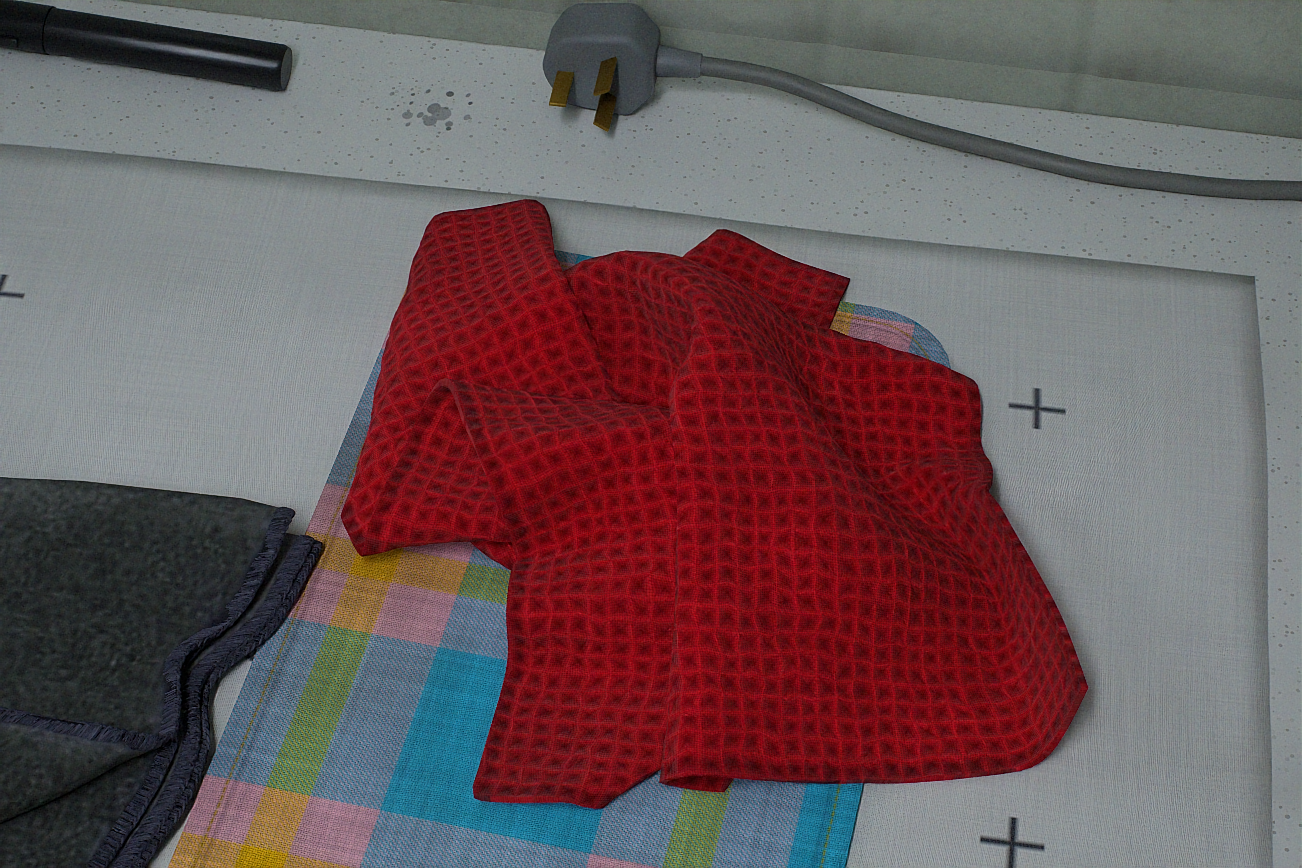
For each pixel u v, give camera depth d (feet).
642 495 2.900
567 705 2.852
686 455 2.857
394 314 3.241
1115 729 2.874
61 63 3.529
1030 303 3.282
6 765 2.723
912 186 3.421
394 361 3.102
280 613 2.912
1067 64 3.561
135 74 3.519
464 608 2.943
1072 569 3.015
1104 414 3.167
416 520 2.923
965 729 2.857
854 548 2.876
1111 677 2.919
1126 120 3.513
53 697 2.816
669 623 2.861
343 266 3.291
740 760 2.763
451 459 2.984
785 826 2.772
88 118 3.462
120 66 3.528
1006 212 3.395
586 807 2.780
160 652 2.849
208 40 3.481
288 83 3.516
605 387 3.056
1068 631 2.958
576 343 3.072
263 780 2.791
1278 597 3.006
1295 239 3.378
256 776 2.794
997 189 3.422
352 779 2.795
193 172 3.391
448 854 2.739
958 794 2.815
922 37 3.564
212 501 2.959
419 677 2.881
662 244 3.331
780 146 3.463
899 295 3.285
